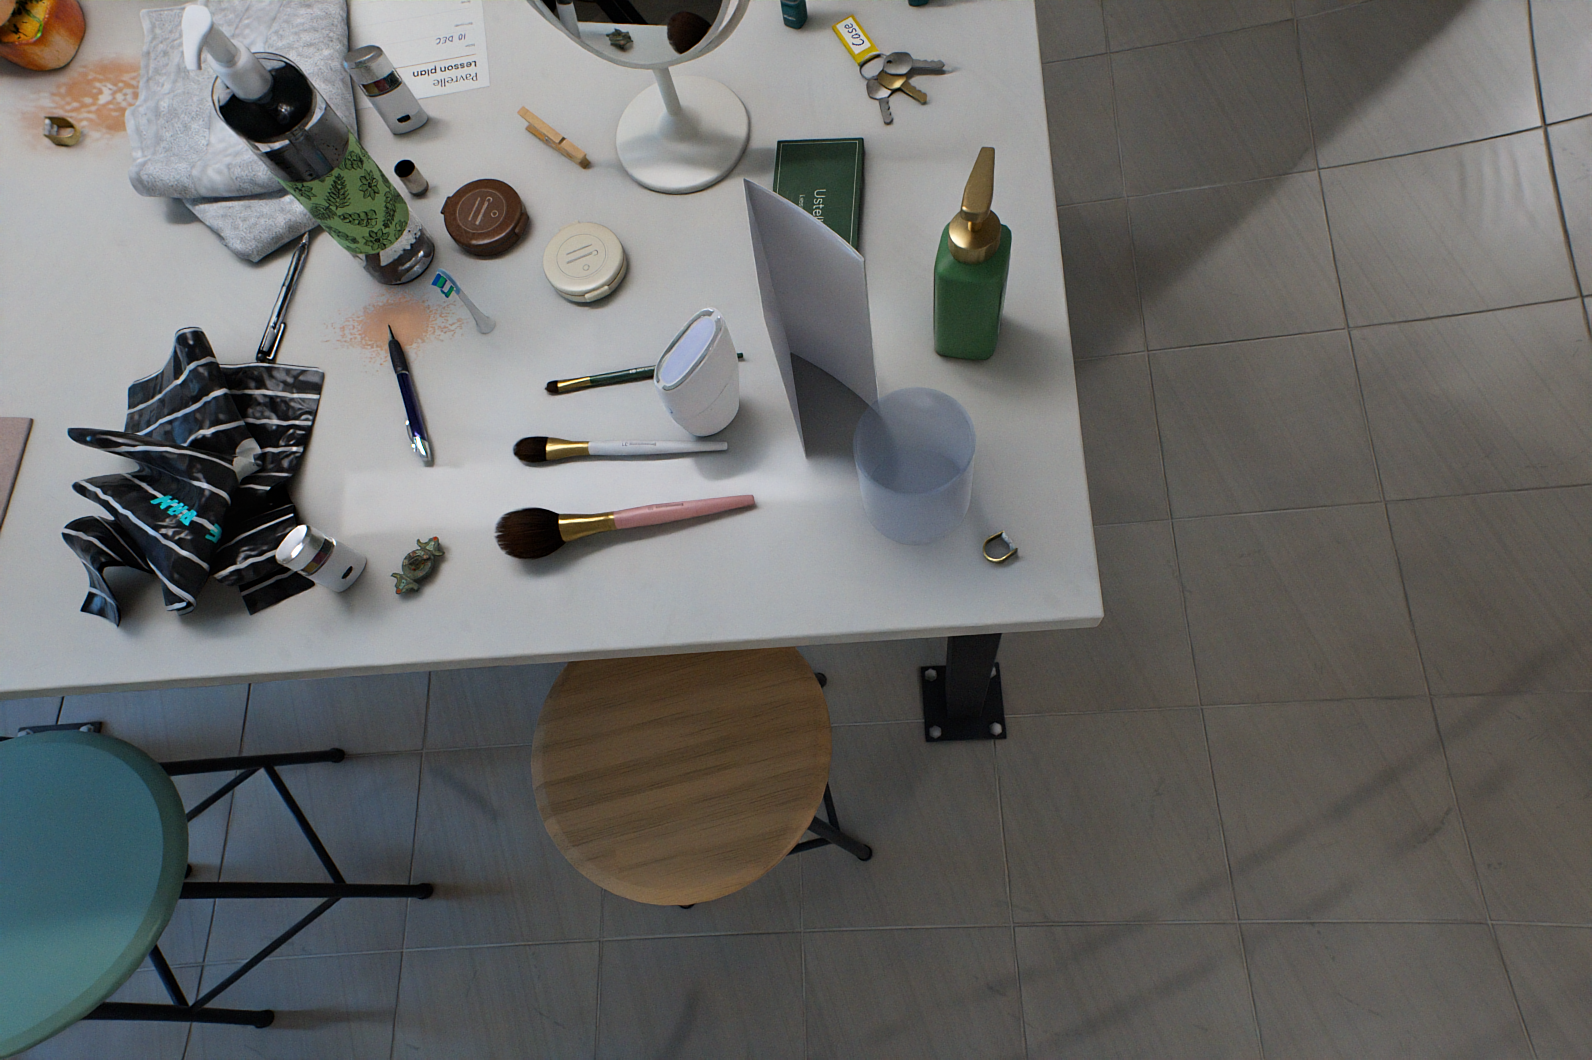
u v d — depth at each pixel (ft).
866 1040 4.396
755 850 3.203
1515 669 4.523
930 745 4.730
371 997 4.721
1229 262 5.275
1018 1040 4.322
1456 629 4.600
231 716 5.226
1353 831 4.404
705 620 2.409
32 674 2.584
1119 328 5.245
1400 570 4.707
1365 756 4.486
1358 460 4.883
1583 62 5.326
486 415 2.653
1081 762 4.623
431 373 2.712
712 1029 4.488
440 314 2.761
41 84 3.123
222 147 2.868
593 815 3.305
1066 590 2.318
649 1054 4.492
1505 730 4.455
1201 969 4.317
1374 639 4.628
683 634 2.405
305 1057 4.682
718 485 2.511
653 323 2.674
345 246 2.649
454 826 4.909
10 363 2.866
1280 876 4.386
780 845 3.201
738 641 2.389
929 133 2.736
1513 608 4.598
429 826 4.925
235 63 2.212
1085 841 4.521
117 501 2.490
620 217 2.785
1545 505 4.714
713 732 3.341
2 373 2.859
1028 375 2.491
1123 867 4.470
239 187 2.834
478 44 3.017
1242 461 4.952
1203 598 4.776
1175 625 4.755
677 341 2.295
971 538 2.385
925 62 2.773
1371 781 4.454
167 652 2.560
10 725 5.356
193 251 2.918
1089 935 4.406
